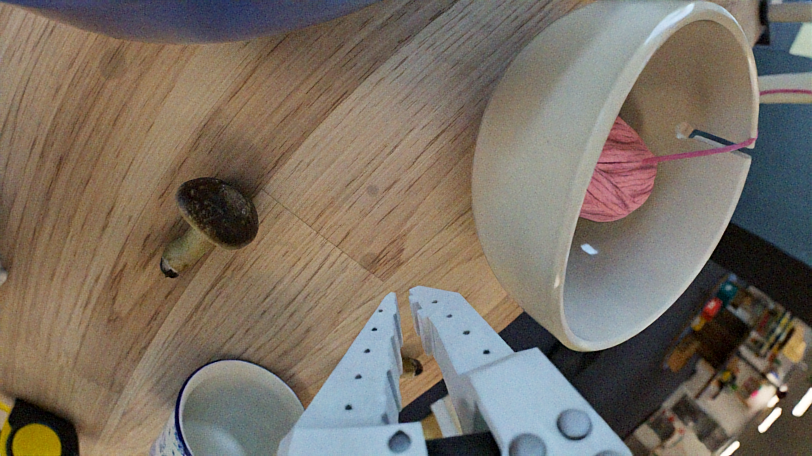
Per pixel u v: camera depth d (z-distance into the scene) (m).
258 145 0.125
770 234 0.698
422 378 0.248
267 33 0.056
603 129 0.061
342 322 0.190
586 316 0.141
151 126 0.104
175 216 0.126
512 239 0.093
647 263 0.153
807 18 0.116
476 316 0.090
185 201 0.101
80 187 0.101
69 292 0.120
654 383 4.114
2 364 0.115
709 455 4.864
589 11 0.071
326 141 0.134
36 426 0.127
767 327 2.394
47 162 0.089
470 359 0.074
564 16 0.080
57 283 0.114
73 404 0.153
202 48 0.097
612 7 0.066
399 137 0.144
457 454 0.050
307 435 0.053
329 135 0.133
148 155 0.109
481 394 0.054
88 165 0.099
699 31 0.073
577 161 0.066
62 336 0.128
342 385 0.073
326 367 0.207
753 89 0.076
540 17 0.130
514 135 0.084
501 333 1.548
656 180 0.155
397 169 0.152
